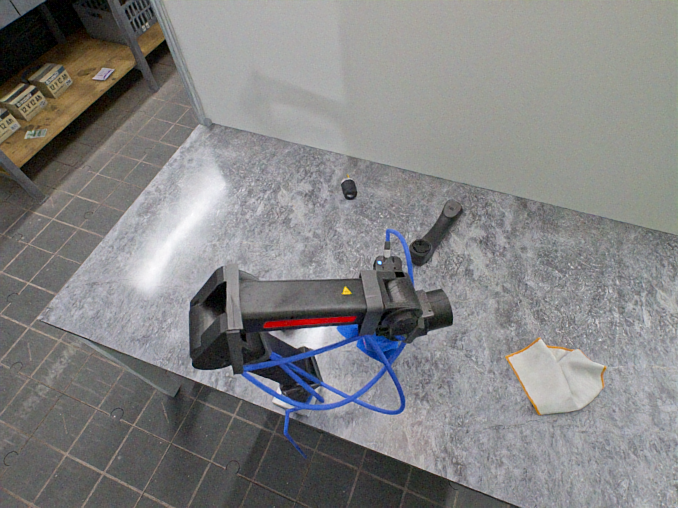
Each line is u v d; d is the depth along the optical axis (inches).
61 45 99.82
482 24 31.23
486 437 30.92
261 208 43.62
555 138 36.83
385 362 22.84
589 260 39.34
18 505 53.53
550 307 36.71
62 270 73.39
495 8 30.04
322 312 19.56
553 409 31.29
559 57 31.24
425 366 33.97
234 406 59.93
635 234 40.91
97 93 89.01
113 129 94.28
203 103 49.08
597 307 36.62
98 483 54.79
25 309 69.23
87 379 62.50
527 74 33.10
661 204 38.55
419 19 32.54
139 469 55.61
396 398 32.60
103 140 92.20
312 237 41.41
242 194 44.76
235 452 56.56
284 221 42.60
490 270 38.92
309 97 42.76
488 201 43.59
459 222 42.13
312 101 43.06
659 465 29.68
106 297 38.06
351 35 35.61
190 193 44.97
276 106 45.39
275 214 43.13
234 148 48.78
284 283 19.66
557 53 31.06
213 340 17.68
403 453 30.42
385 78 37.87
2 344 65.86
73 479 55.09
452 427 31.35
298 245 40.90
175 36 42.36
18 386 62.10
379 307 20.56
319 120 44.87
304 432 57.82
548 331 35.46
